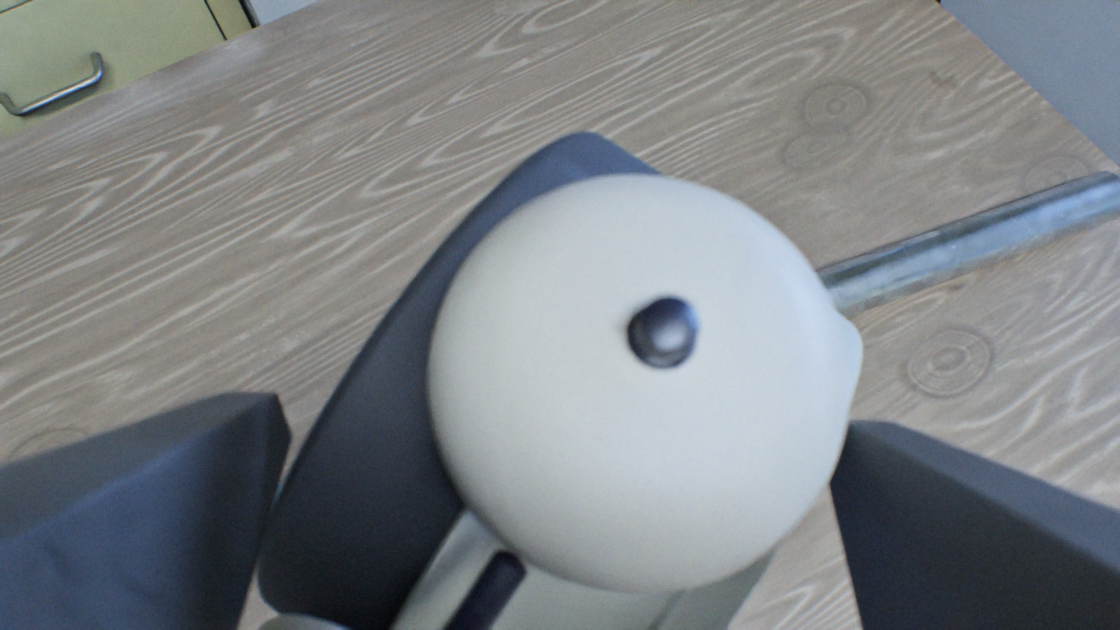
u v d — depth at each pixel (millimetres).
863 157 586
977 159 583
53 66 792
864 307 513
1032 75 940
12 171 599
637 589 79
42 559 53
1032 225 521
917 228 560
